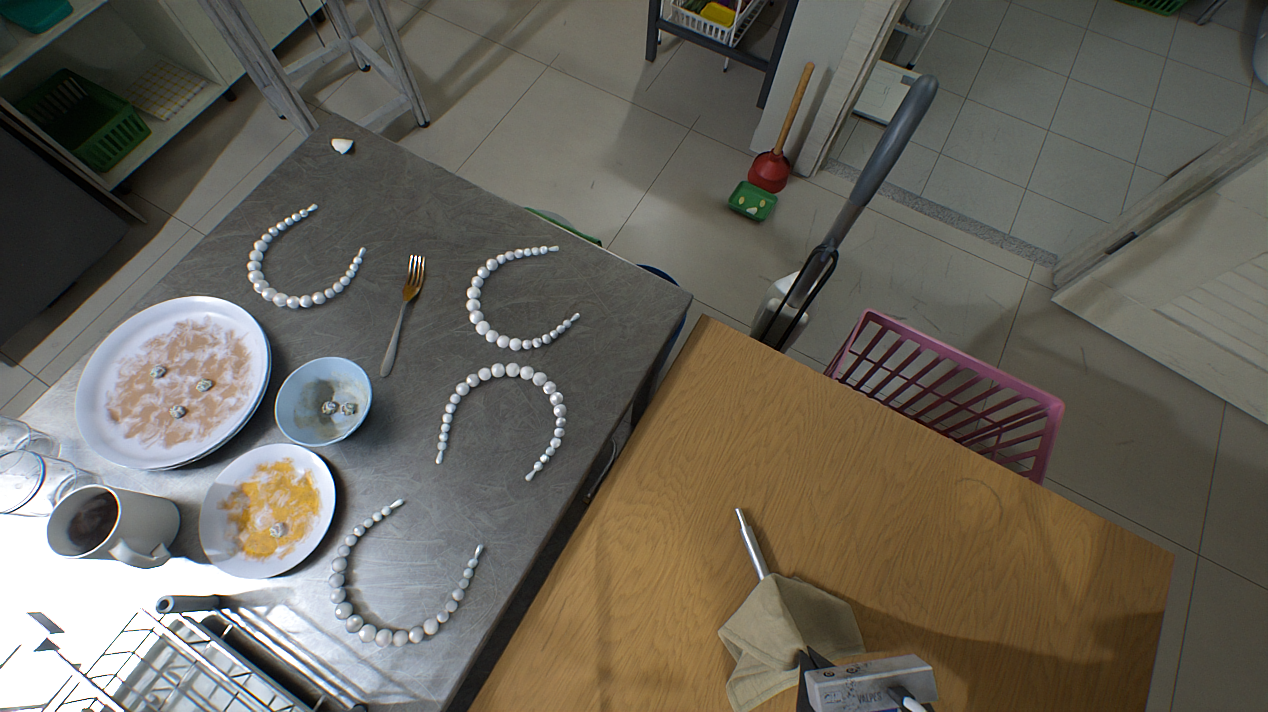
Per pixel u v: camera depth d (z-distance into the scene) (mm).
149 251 1792
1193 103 2064
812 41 1539
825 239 847
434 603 675
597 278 847
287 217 885
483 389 778
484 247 866
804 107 1719
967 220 1850
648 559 733
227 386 764
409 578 685
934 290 1758
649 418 806
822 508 760
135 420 745
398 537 703
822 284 869
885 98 2029
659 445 791
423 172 920
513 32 2179
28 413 761
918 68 2121
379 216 887
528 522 711
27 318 1599
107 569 687
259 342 779
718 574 727
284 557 684
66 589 678
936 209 1866
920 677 419
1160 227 1388
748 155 1957
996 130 2008
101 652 569
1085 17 2234
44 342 1670
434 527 708
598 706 670
